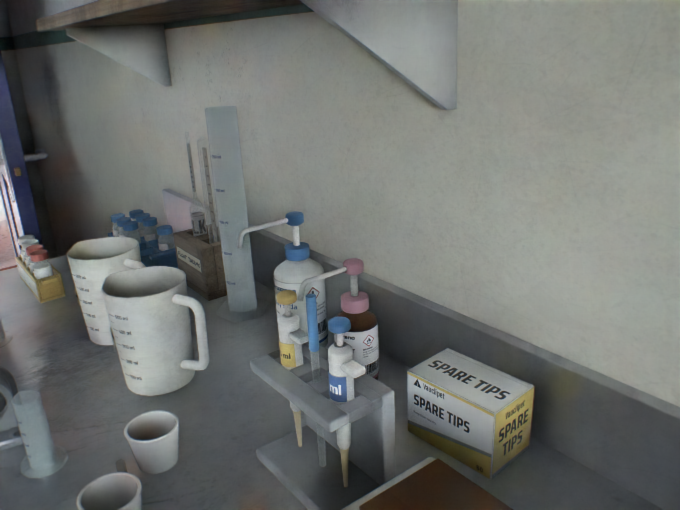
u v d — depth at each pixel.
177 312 0.646
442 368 0.561
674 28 0.390
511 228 0.547
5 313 0.894
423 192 0.629
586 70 0.449
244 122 0.905
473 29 0.524
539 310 0.544
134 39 1.028
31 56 2.031
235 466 0.548
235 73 0.890
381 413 0.469
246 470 0.542
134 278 0.695
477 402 0.507
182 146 1.124
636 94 0.423
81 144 1.746
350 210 0.742
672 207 0.423
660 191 0.427
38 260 0.914
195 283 0.928
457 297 0.627
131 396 0.666
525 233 0.535
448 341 0.630
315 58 0.722
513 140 0.521
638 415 0.467
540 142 0.499
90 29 0.980
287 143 0.821
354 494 0.491
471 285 0.606
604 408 0.492
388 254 0.703
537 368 0.541
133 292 0.698
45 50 1.840
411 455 0.552
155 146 1.242
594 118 0.454
